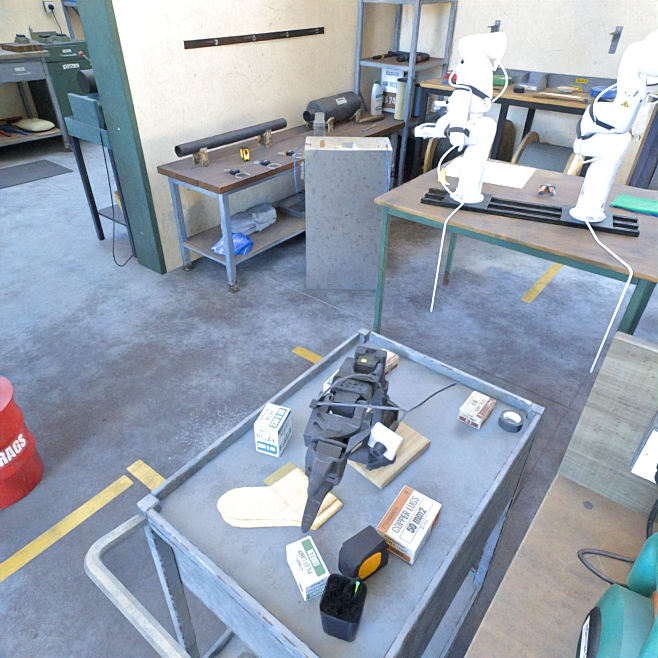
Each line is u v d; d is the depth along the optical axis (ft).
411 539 2.581
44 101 17.290
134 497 6.094
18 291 9.862
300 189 12.994
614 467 2.689
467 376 3.695
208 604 3.122
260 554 2.638
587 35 11.221
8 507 5.980
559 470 2.916
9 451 5.722
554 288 10.271
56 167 15.763
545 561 2.515
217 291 9.989
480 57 6.151
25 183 14.614
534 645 2.209
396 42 13.656
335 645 2.297
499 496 3.193
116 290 9.956
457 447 3.246
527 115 12.433
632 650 1.732
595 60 11.325
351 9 12.093
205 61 9.508
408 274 10.669
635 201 7.034
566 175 8.075
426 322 9.212
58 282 10.166
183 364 8.132
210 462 3.118
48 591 5.199
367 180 8.858
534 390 7.754
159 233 10.059
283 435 3.145
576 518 2.715
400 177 13.408
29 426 7.010
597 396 2.565
